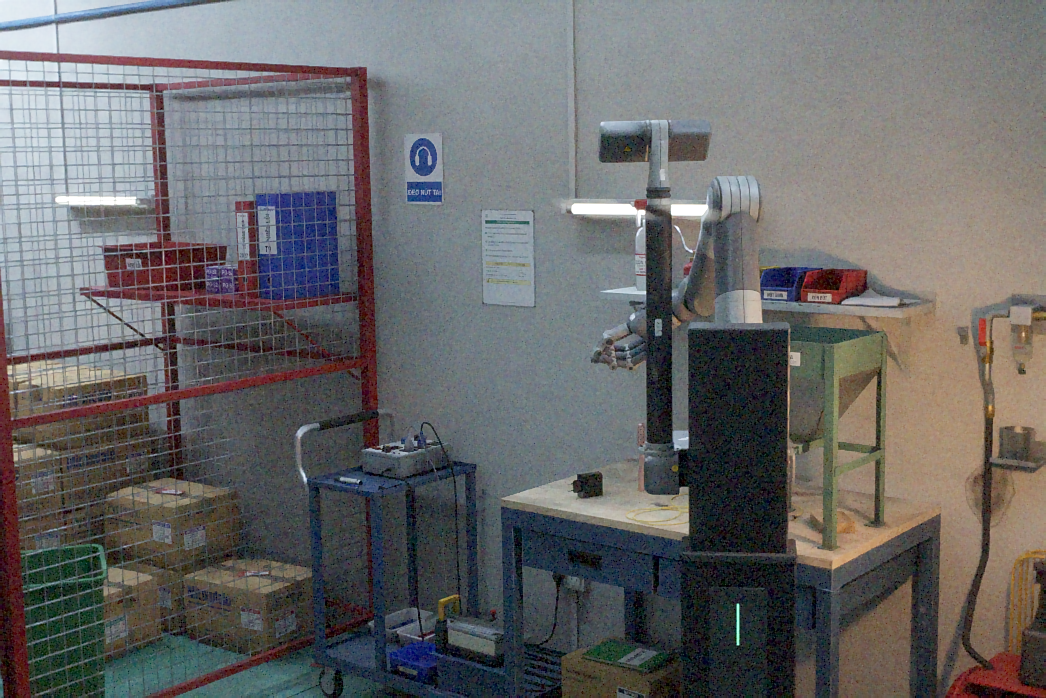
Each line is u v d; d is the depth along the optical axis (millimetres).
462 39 4341
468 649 3951
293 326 4458
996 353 3371
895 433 3564
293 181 4922
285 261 4445
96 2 5545
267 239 4446
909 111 3439
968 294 3398
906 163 3460
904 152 3460
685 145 2711
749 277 2784
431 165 4484
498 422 4434
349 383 4859
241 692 4438
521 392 4357
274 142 4962
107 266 5019
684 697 2724
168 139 5352
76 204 5738
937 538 3491
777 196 3701
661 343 2710
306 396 5013
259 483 5244
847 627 3719
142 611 4848
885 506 3485
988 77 3304
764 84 3686
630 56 3948
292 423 5080
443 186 4463
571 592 4307
